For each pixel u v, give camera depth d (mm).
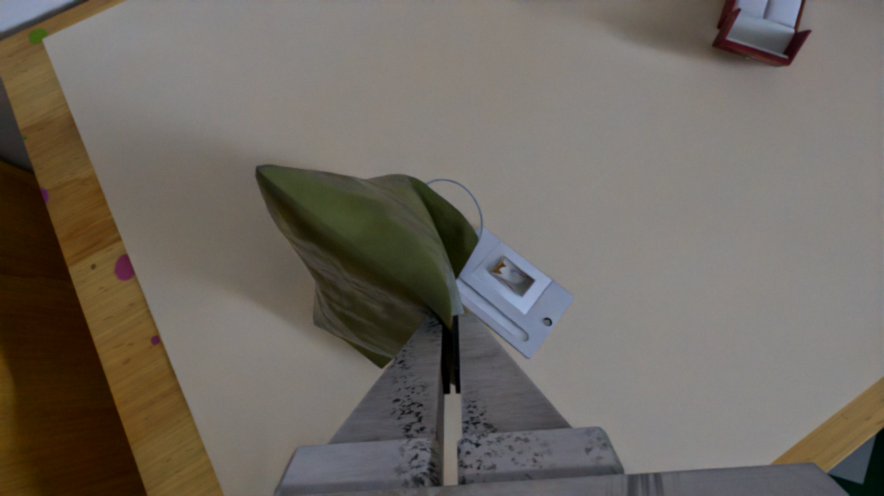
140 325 279
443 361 120
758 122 308
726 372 259
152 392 266
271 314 277
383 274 135
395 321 167
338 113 320
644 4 342
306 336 272
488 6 346
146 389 267
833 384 255
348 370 265
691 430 250
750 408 252
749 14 314
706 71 322
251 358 269
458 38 337
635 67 325
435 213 266
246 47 341
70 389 361
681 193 294
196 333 275
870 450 990
